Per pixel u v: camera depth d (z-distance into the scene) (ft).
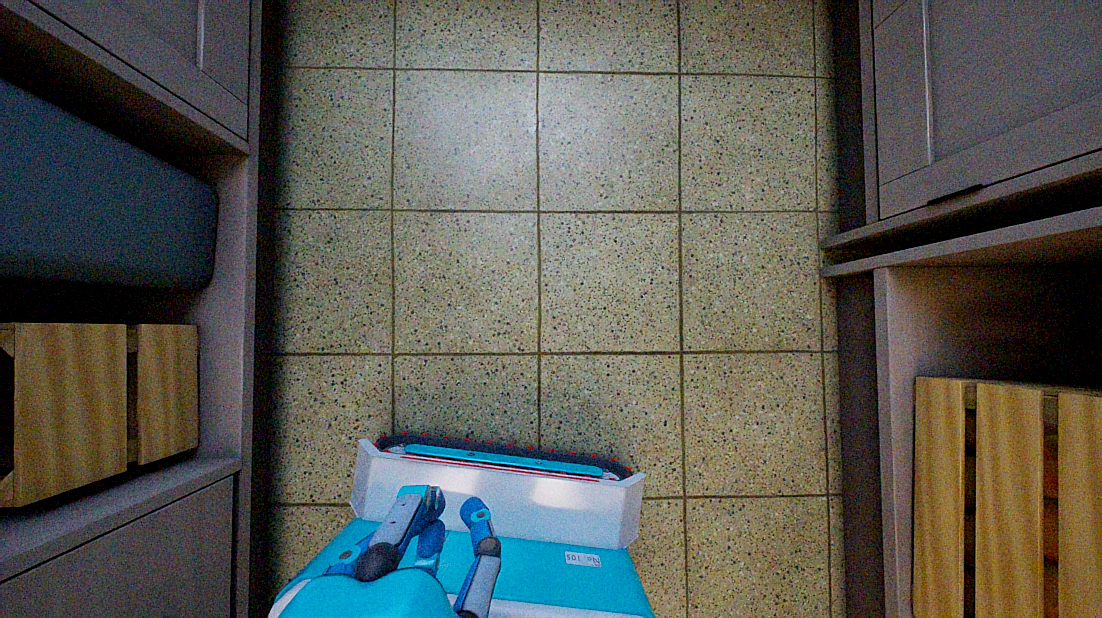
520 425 1.867
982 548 1.295
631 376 1.893
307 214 1.871
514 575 1.204
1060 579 1.102
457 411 1.860
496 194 1.904
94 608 1.002
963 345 1.578
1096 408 1.048
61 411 1.068
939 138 1.383
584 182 1.920
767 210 1.945
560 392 1.879
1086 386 1.431
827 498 1.902
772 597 1.876
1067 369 1.589
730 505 1.885
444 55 1.921
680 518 1.875
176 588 1.228
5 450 1.406
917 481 1.525
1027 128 1.119
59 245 1.015
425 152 1.901
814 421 1.913
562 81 1.935
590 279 1.904
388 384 1.854
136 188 1.206
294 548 1.813
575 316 1.895
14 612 0.850
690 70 1.958
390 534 0.414
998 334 1.585
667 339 1.905
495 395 1.869
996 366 1.580
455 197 1.897
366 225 1.879
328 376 1.847
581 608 1.110
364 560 0.375
